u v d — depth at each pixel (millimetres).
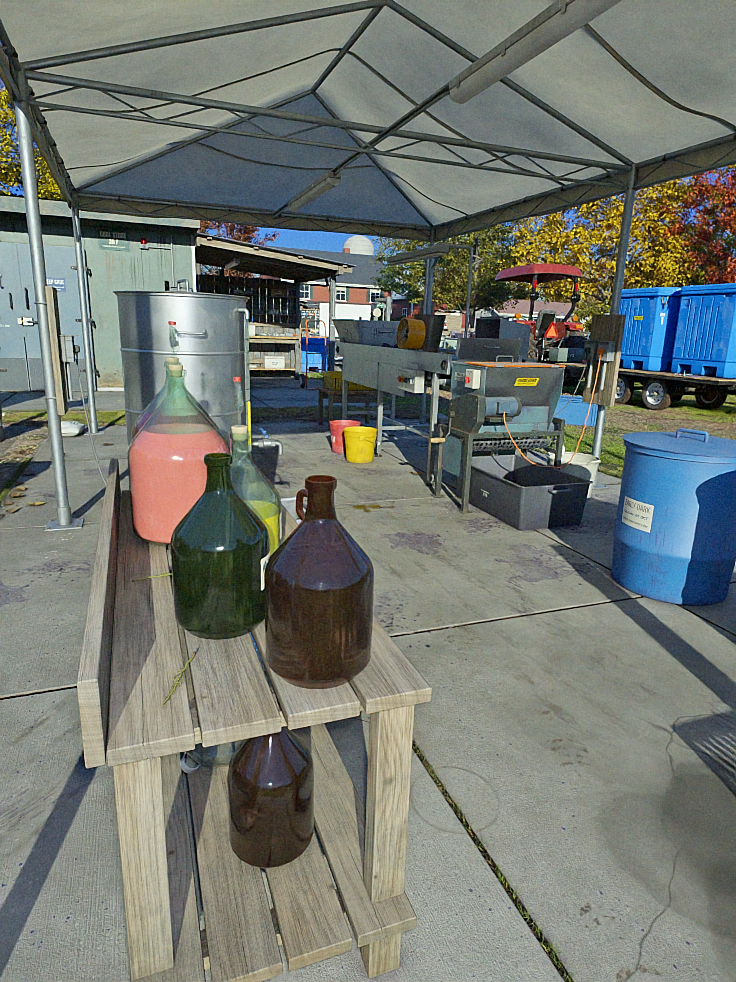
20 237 8673
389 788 983
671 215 28628
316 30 3517
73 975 1067
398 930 1004
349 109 4785
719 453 2429
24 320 8832
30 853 1305
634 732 1769
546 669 2084
